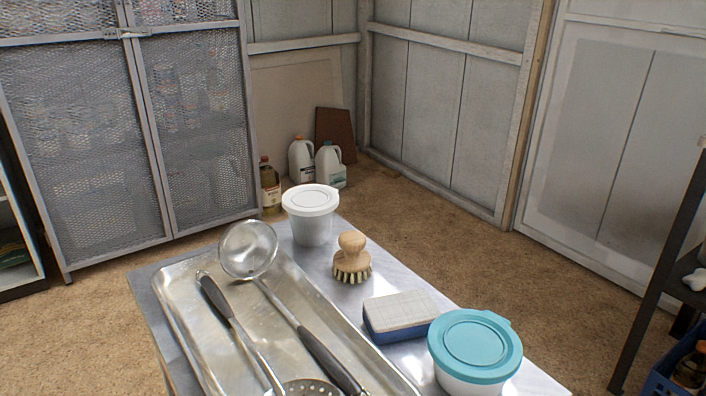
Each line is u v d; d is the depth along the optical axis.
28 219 2.001
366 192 2.749
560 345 1.712
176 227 2.134
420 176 2.844
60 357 1.638
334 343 0.672
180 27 1.803
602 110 1.878
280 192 2.476
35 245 1.925
